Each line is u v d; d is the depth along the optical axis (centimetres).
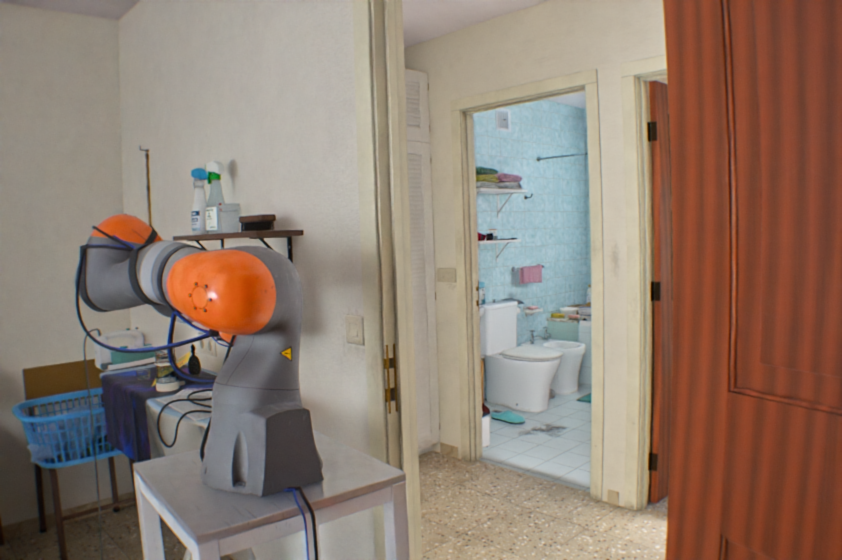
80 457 247.4
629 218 279.3
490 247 501.3
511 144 517.0
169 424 280.9
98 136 294.2
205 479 113.9
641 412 282.7
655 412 288.7
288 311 118.0
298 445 111.5
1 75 262.3
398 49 163.2
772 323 85.9
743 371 91.1
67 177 284.9
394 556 118.0
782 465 84.7
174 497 107.8
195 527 96.1
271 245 200.6
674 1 95.8
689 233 97.5
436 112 363.1
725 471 93.4
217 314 107.2
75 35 283.8
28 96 270.8
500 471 346.8
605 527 271.9
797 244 81.9
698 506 98.1
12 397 269.9
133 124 287.8
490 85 332.7
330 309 179.5
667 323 288.4
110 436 217.9
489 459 366.4
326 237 178.3
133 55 283.9
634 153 274.8
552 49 302.4
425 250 367.5
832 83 75.6
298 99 183.9
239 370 115.2
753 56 85.8
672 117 98.5
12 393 269.9
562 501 302.6
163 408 175.9
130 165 293.7
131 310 306.6
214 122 224.8
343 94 168.1
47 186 278.7
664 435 291.7
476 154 487.0
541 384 454.3
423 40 364.4
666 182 284.1
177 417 174.1
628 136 276.1
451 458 370.9
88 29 287.8
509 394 470.2
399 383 165.9
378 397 164.8
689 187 96.8
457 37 346.7
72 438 247.1
